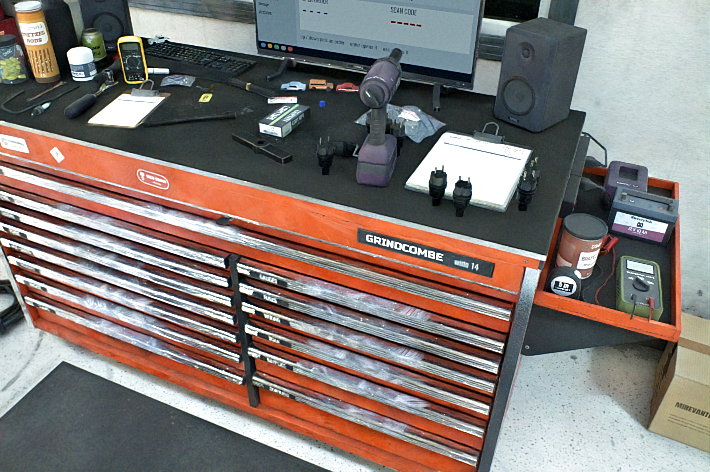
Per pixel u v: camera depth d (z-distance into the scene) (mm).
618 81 1949
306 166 1460
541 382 2291
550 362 2375
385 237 1320
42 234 1924
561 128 1654
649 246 1481
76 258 1935
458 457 1651
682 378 1933
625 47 1885
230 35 2458
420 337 1475
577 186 1494
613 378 2310
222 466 1976
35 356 2362
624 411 2182
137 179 1554
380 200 1339
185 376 2062
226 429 2098
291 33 1866
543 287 1353
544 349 1414
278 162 1466
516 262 1219
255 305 1665
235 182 1416
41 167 1750
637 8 1812
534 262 1201
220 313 1741
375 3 1706
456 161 1458
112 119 1648
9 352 2377
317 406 1792
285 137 1586
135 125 1627
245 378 1898
